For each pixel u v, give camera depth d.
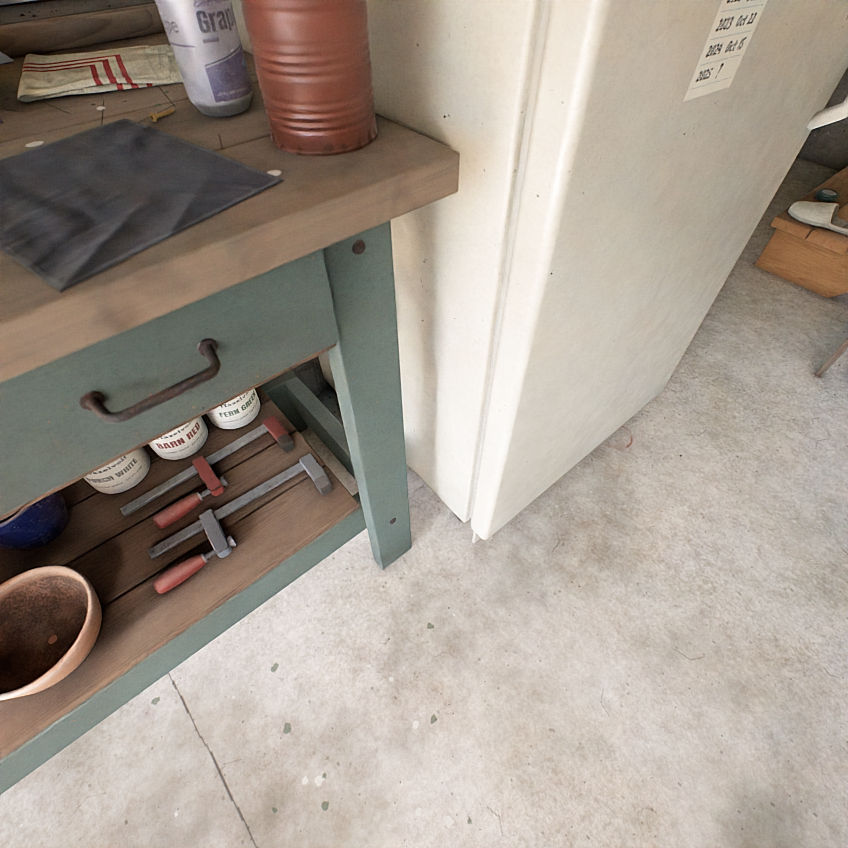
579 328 0.671
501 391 0.692
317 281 0.465
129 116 0.501
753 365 1.536
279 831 0.820
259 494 0.918
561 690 0.954
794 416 1.401
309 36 0.370
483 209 0.534
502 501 0.944
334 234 0.406
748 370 1.522
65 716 0.716
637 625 1.032
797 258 1.766
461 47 0.449
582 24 0.357
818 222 1.672
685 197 0.637
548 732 0.909
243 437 1.006
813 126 0.778
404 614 1.048
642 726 0.915
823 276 1.732
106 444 0.422
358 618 1.043
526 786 0.858
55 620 0.773
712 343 1.603
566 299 0.588
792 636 1.017
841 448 1.327
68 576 0.768
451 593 1.077
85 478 0.892
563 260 0.525
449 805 0.841
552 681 0.964
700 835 0.815
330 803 0.843
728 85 0.529
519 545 1.149
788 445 1.334
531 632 1.023
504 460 0.806
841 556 1.129
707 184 0.659
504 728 0.913
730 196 0.747
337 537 0.940
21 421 0.363
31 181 0.404
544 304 0.559
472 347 0.693
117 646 0.759
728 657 0.991
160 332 0.392
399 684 0.961
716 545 1.147
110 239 0.345
